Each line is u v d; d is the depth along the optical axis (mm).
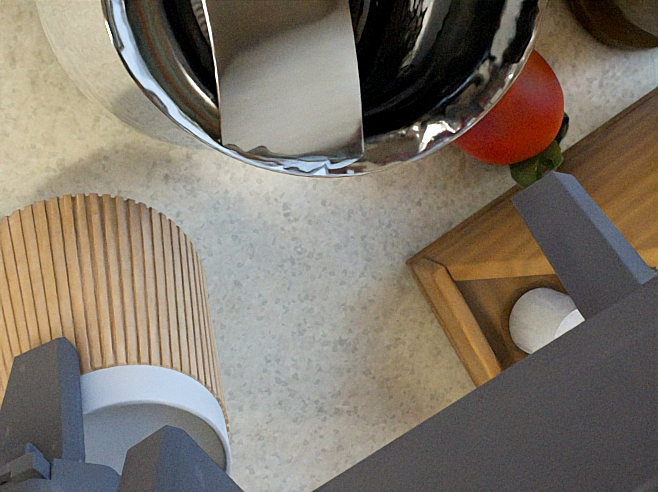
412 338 586
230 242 542
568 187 156
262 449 567
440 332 591
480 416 101
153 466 164
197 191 532
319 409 574
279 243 551
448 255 555
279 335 559
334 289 565
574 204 149
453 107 350
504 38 352
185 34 307
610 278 128
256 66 298
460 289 581
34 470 321
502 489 92
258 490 570
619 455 88
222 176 535
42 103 500
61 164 508
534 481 91
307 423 573
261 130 308
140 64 287
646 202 501
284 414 567
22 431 355
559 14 583
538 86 519
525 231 536
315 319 564
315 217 555
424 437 104
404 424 593
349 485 105
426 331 588
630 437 88
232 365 553
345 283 567
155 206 526
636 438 88
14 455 337
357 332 574
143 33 289
